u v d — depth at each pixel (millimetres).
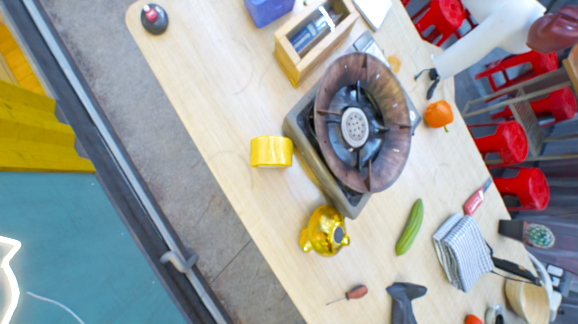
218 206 1057
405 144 336
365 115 385
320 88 298
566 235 1796
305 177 425
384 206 470
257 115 412
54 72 803
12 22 692
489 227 561
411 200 492
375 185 313
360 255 441
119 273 600
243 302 1041
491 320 505
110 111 962
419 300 471
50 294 415
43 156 550
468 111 1644
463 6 1075
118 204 732
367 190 301
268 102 420
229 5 419
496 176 1623
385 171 332
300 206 417
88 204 626
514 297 519
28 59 687
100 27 984
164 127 1023
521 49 419
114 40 996
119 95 980
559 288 866
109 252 607
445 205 522
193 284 910
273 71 430
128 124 979
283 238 401
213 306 944
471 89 1684
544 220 1802
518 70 1924
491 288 541
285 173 415
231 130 395
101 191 706
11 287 363
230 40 412
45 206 500
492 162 1512
